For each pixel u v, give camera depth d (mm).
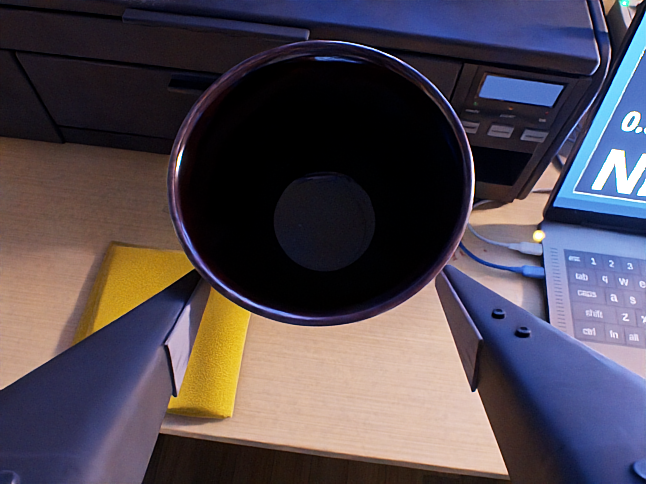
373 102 171
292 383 426
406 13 376
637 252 496
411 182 181
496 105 411
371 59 157
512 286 482
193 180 155
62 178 515
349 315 135
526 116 418
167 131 491
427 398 426
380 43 373
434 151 161
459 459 403
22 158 525
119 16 381
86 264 470
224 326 434
